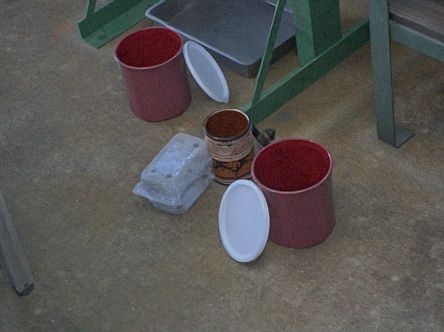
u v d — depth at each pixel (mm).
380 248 2273
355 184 2422
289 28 2878
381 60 2352
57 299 2293
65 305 2277
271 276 2259
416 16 2237
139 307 2246
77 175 2572
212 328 2179
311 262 2272
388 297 2174
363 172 2447
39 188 2557
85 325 2230
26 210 2508
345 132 2553
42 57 2944
